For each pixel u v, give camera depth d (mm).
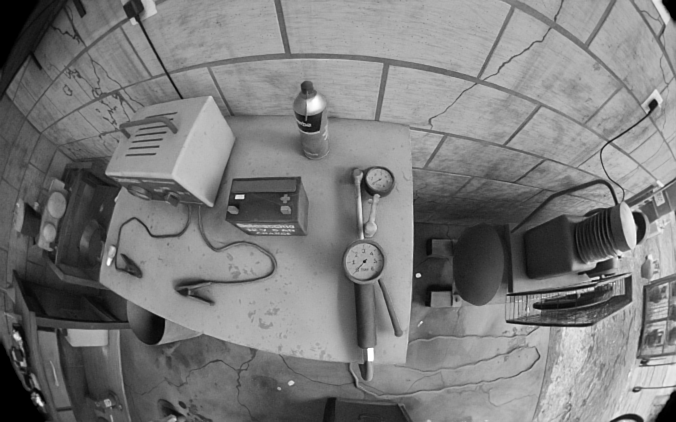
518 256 567
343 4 252
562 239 414
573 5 126
